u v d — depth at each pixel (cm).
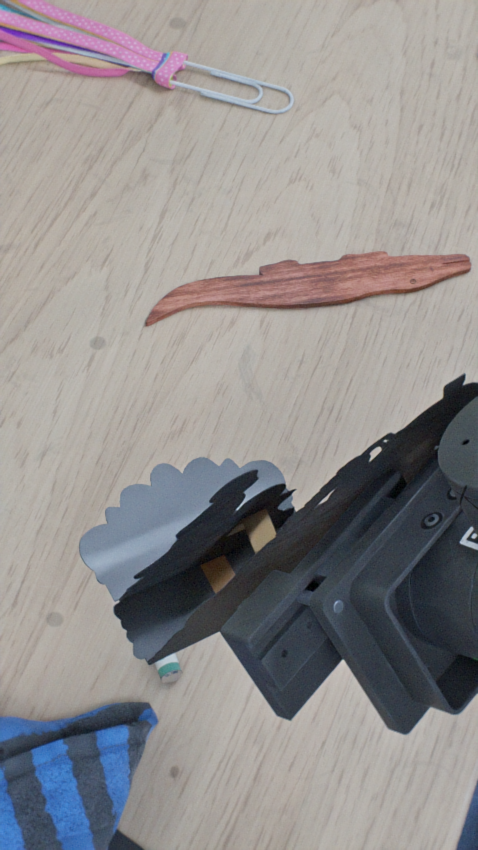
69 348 96.4
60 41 108.1
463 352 96.9
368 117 106.2
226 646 86.9
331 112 106.4
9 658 86.3
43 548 89.6
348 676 86.2
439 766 83.7
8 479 91.8
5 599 88.0
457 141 105.3
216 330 97.3
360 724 84.8
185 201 102.3
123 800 80.9
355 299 98.5
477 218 102.1
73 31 108.6
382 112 106.5
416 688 67.2
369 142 105.1
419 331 97.6
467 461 58.6
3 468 92.2
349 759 83.8
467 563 64.3
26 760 80.1
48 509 90.9
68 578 88.7
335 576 65.6
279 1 111.4
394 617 64.6
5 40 107.9
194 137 105.0
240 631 65.8
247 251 100.4
